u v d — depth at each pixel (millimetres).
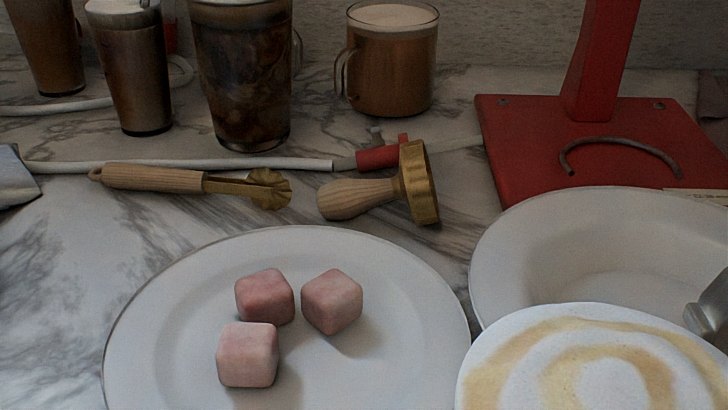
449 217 480
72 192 502
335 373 342
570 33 719
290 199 474
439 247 449
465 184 519
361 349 356
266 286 360
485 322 332
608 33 531
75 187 508
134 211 481
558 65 741
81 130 589
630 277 411
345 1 706
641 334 179
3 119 605
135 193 502
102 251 441
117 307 395
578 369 169
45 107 602
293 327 370
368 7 627
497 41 727
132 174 488
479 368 177
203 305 384
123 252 440
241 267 407
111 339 347
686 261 408
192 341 360
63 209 482
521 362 172
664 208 424
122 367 332
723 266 396
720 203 471
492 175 531
